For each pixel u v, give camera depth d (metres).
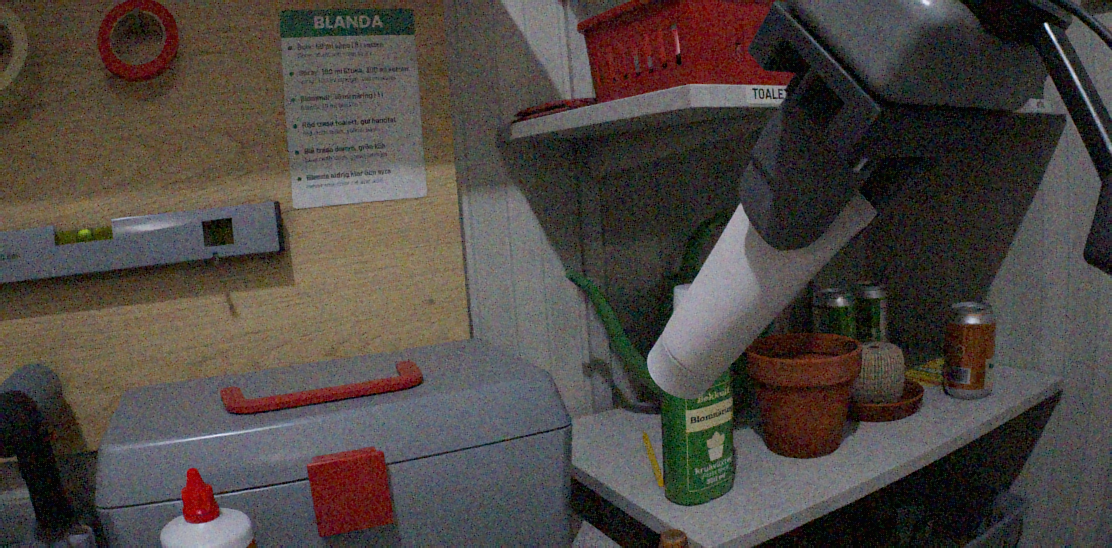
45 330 0.638
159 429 0.520
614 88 0.668
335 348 0.775
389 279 0.797
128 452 0.484
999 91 0.210
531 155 0.894
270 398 0.564
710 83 0.562
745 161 1.044
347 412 0.555
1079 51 0.783
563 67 0.906
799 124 0.243
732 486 0.682
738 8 0.561
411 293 0.809
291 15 0.728
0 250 0.591
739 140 1.037
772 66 0.224
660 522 0.631
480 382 0.615
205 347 0.713
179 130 0.688
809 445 0.719
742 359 0.881
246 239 0.698
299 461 0.532
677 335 0.322
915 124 0.204
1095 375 0.809
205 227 0.707
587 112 0.667
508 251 0.889
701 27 0.553
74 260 0.624
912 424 0.776
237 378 0.671
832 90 0.217
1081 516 0.825
